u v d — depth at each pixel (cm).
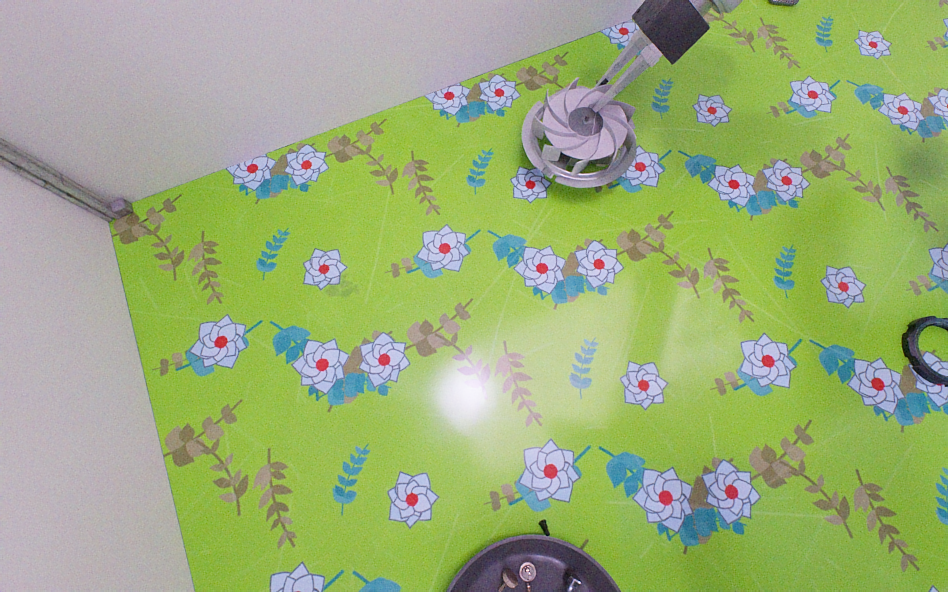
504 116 67.2
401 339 56.8
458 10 56.7
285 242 60.7
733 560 49.4
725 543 49.9
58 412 41.4
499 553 48.0
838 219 62.2
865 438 53.4
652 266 60.0
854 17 73.5
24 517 34.6
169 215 61.9
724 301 58.5
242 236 61.0
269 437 53.1
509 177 64.0
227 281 59.0
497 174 64.1
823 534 50.3
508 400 54.5
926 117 67.5
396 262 59.9
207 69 49.5
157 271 59.3
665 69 70.0
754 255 60.5
